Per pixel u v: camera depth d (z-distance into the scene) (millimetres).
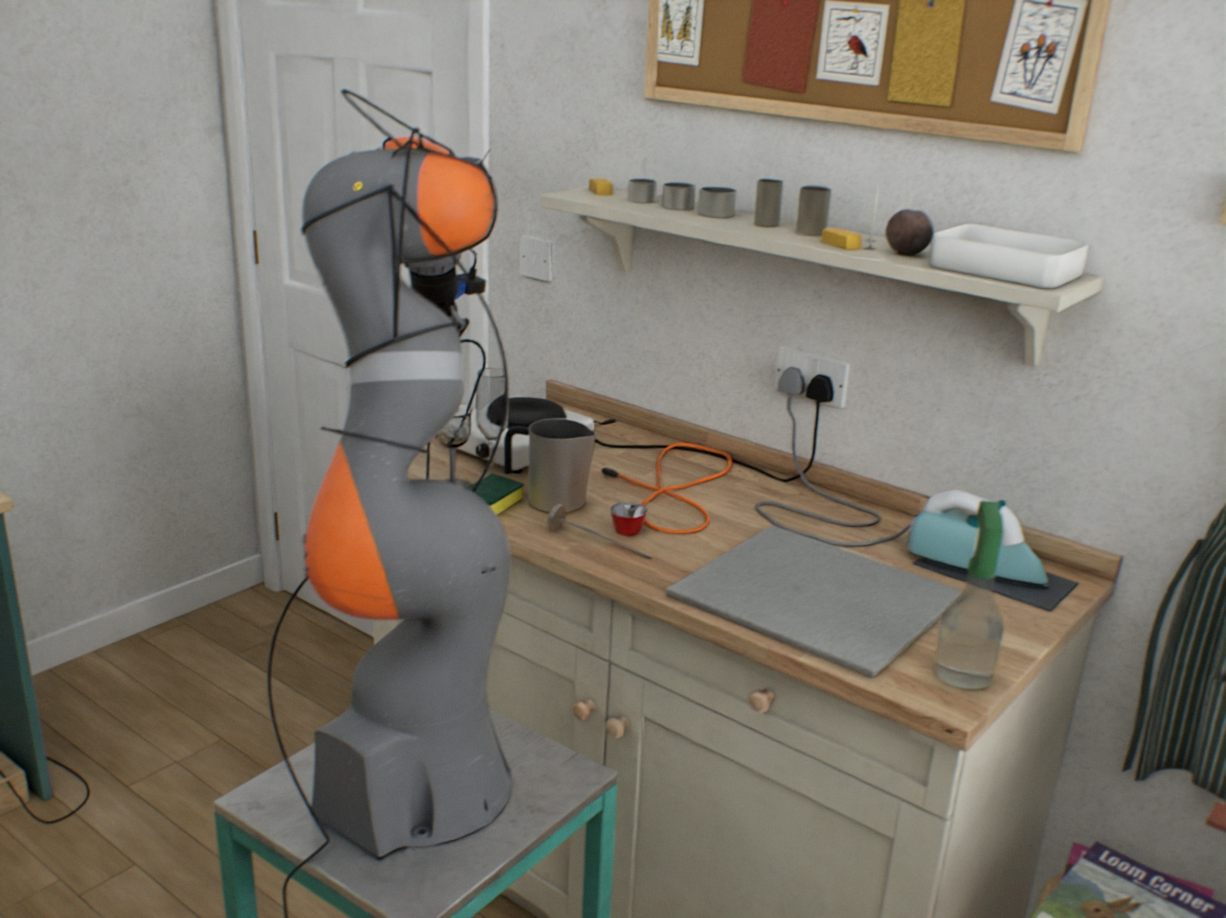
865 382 2144
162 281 3113
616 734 1967
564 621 2017
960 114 1889
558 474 2047
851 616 1763
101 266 2972
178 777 2767
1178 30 1676
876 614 1772
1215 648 1874
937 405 2068
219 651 3273
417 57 2621
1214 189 1703
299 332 3177
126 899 2405
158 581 3363
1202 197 1716
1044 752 1982
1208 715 1856
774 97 2086
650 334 2424
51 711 2981
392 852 1483
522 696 2157
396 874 1448
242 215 3161
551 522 1993
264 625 3411
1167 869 2040
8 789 2611
